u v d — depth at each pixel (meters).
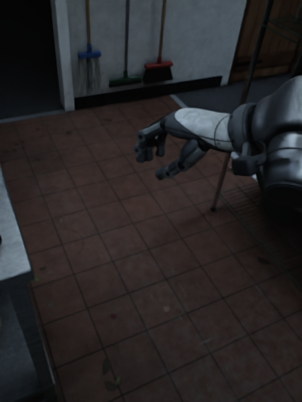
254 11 3.023
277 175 0.372
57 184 2.233
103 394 1.397
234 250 1.958
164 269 1.835
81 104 2.865
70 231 1.970
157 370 1.476
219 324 1.641
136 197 2.201
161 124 0.513
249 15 3.027
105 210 2.103
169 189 2.275
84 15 2.442
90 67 2.658
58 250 1.873
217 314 1.676
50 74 3.281
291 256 1.958
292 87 0.398
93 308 1.653
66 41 2.495
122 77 2.820
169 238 1.986
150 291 1.738
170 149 2.584
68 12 2.386
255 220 2.134
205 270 1.850
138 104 3.009
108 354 1.508
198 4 2.746
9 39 3.782
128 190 2.241
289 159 0.362
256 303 1.733
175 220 2.086
